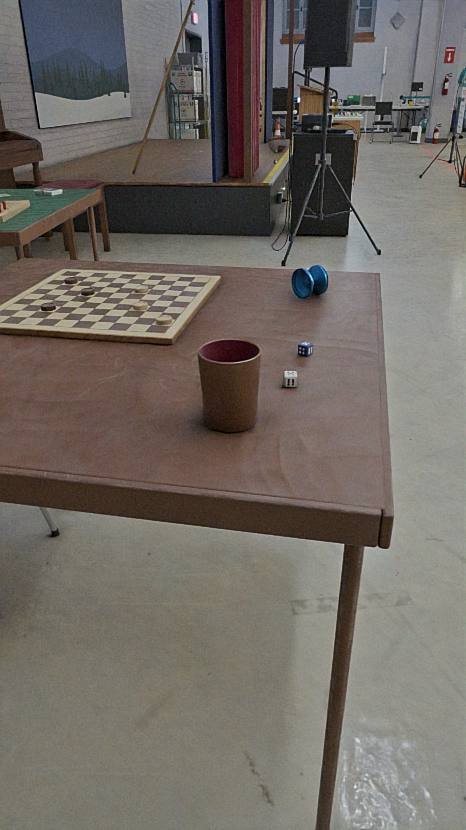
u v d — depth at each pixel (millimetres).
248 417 683
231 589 1435
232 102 4609
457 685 1198
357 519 562
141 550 1560
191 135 10332
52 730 1121
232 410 668
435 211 5867
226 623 1343
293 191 4751
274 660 1255
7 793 1021
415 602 1393
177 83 9947
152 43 9136
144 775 1046
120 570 1496
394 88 16594
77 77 6491
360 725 1125
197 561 1522
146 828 971
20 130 5404
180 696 1182
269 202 4800
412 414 2201
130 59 8196
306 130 4710
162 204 4929
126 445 665
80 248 4606
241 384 653
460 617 1352
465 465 1899
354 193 6942
